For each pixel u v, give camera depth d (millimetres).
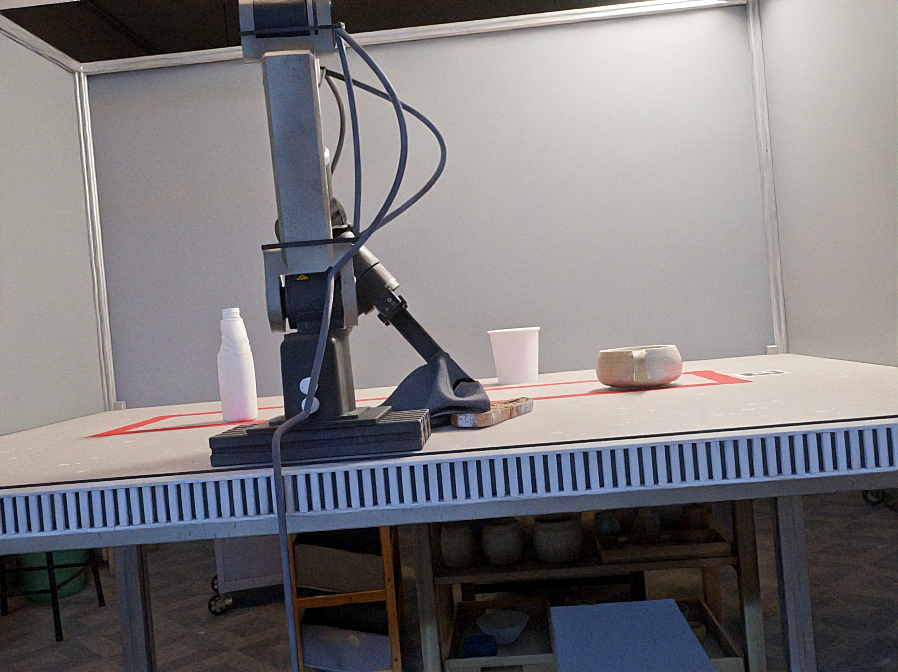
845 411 893
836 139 1464
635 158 1841
